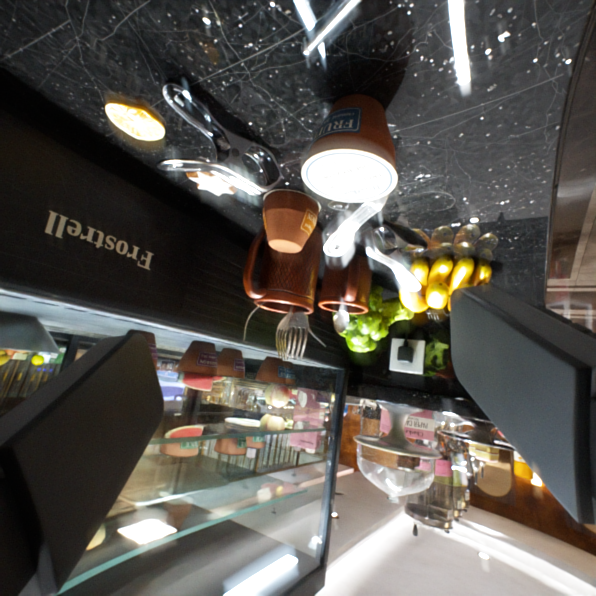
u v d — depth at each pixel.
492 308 0.066
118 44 0.288
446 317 0.949
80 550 0.059
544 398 0.054
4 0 0.288
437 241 0.530
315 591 0.866
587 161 1.354
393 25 0.238
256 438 0.933
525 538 5.524
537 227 0.454
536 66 0.256
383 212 0.468
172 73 0.302
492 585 4.515
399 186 0.406
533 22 0.234
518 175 0.362
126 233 0.456
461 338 0.080
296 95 0.301
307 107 0.312
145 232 0.477
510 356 0.061
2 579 0.051
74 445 0.058
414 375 0.953
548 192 0.383
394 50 0.252
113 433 0.068
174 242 0.514
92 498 0.062
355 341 0.722
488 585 4.485
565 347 0.051
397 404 0.952
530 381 0.056
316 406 1.285
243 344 0.647
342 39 0.250
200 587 0.754
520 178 0.366
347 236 0.424
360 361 1.034
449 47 0.247
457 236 0.506
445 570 4.525
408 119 0.309
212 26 0.258
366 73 0.272
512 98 0.279
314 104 0.307
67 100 0.360
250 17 0.247
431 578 4.264
